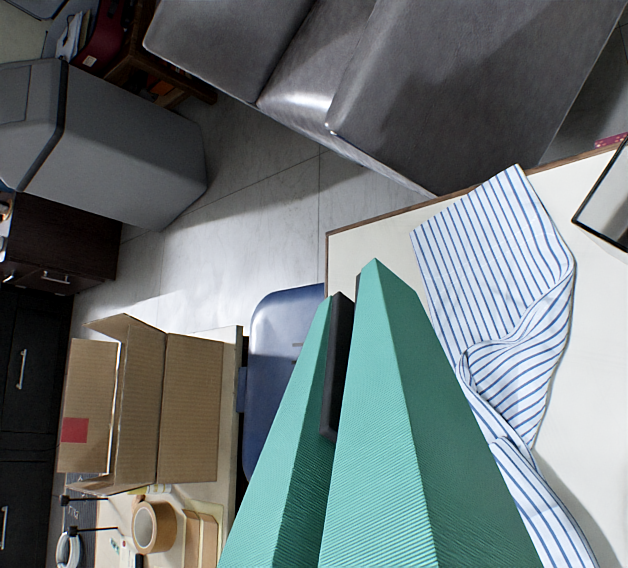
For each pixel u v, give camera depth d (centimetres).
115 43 195.8
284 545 6.0
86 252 248.0
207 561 98.3
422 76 64.9
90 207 208.0
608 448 33.9
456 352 42.9
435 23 62.2
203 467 100.1
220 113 221.3
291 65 113.2
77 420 104.9
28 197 232.4
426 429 5.7
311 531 6.4
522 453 36.0
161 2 106.7
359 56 61.3
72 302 287.1
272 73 122.0
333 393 8.0
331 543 5.2
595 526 33.3
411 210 49.7
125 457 87.4
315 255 164.1
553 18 73.2
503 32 68.8
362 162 104.6
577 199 38.9
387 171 96.7
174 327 210.7
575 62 80.9
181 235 221.8
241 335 108.1
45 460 260.1
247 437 91.0
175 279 217.7
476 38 66.7
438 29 62.9
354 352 7.7
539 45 74.1
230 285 190.8
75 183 194.3
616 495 32.9
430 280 46.1
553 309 36.4
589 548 29.8
